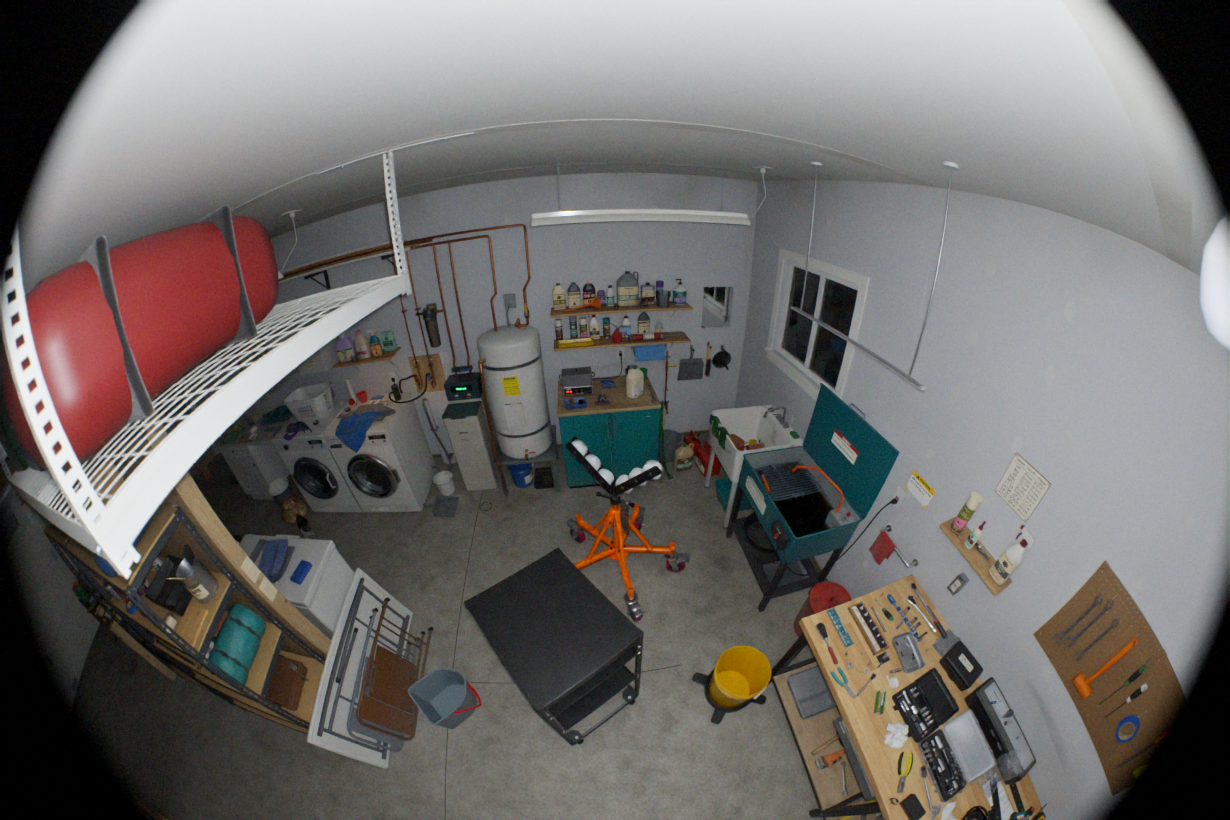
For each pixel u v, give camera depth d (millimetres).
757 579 2329
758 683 1638
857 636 1257
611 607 1369
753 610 2305
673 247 2966
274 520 2785
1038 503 798
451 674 1722
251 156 420
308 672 1241
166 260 307
